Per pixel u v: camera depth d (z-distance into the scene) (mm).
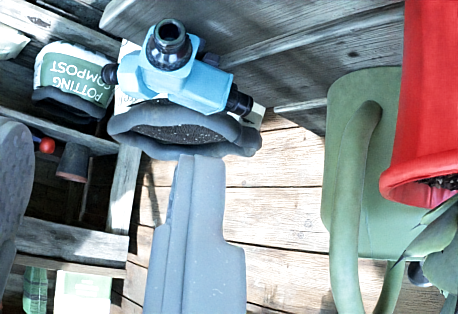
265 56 270
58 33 1061
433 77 116
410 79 134
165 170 1138
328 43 239
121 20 236
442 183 169
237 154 746
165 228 63
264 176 841
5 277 65
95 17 1201
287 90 327
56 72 1078
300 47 249
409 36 143
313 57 260
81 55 1110
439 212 154
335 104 283
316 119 397
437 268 103
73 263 928
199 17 226
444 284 94
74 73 1104
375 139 241
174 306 52
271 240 777
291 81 310
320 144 751
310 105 361
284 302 704
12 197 73
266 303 735
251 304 757
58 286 980
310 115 387
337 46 241
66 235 937
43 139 1142
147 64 221
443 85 110
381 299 272
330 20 229
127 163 1130
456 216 117
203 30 243
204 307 52
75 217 1470
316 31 235
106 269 1004
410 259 231
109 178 1434
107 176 1453
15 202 75
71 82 1103
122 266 1062
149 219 1137
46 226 895
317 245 693
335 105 283
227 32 243
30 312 868
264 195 821
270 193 810
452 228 111
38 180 1425
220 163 80
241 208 862
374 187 233
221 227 68
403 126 133
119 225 1087
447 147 102
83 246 974
